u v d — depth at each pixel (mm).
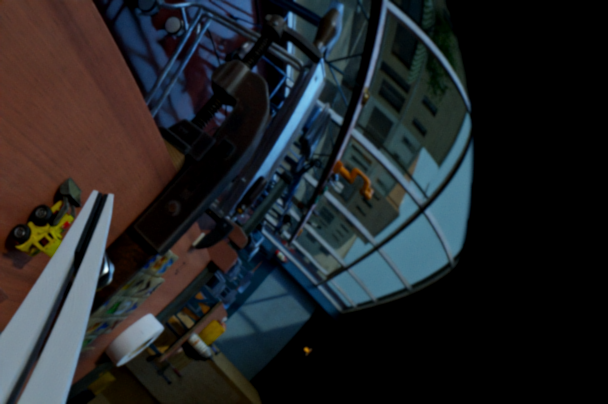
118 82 299
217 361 5476
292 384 6075
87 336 680
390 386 1787
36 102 264
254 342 7165
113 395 5694
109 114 316
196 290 967
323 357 5924
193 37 2195
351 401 2899
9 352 112
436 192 1538
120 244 468
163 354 2447
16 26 219
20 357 111
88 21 245
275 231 5178
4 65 231
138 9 1802
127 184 405
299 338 6559
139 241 457
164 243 430
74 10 234
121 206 428
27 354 114
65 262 139
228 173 424
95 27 252
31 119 271
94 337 712
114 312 665
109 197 162
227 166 427
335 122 2770
